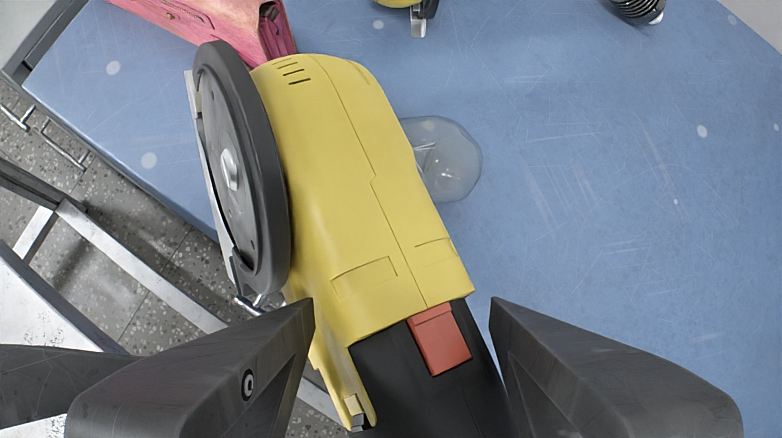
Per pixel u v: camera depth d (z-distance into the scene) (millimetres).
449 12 418
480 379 125
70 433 67
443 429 119
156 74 381
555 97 413
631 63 429
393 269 128
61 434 324
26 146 1132
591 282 387
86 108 370
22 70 406
